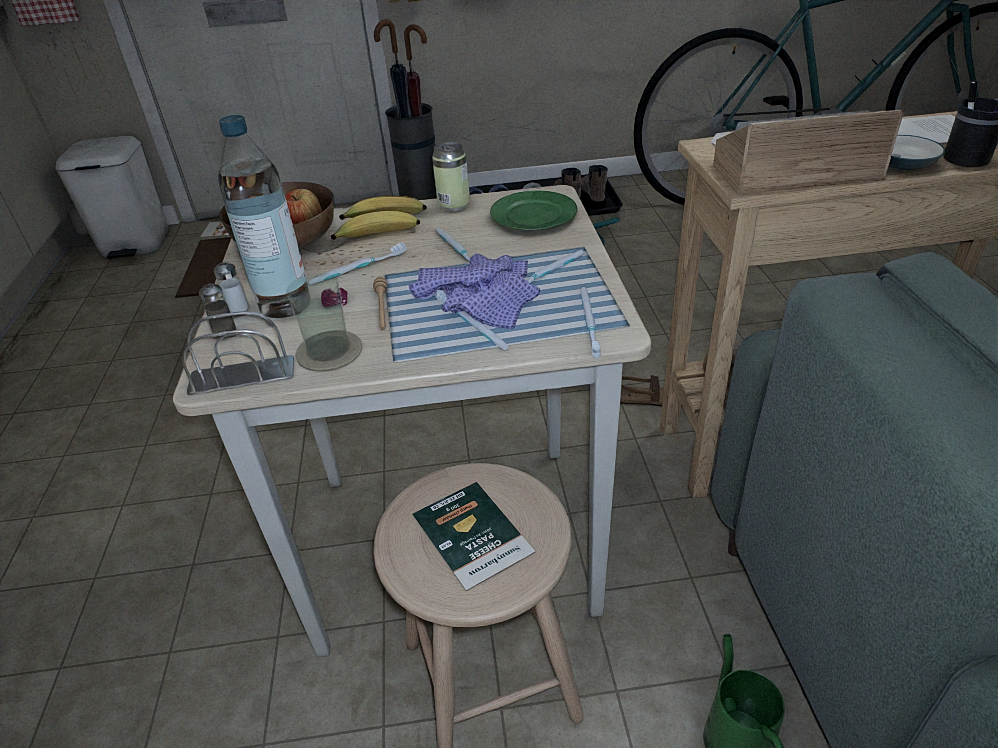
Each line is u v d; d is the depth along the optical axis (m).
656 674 1.420
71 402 2.225
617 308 1.120
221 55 2.814
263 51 2.825
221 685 1.457
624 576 1.604
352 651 1.499
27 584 1.686
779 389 1.158
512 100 3.060
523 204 1.427
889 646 0.929
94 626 1.585
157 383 2.275
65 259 2.992
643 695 1.388
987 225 1.381
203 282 2.755
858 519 0.972
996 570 0.735
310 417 1.102
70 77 2.797
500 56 2.945
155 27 2.728
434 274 1.231
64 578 1.694
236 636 1.544
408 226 1.370
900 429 0.860
